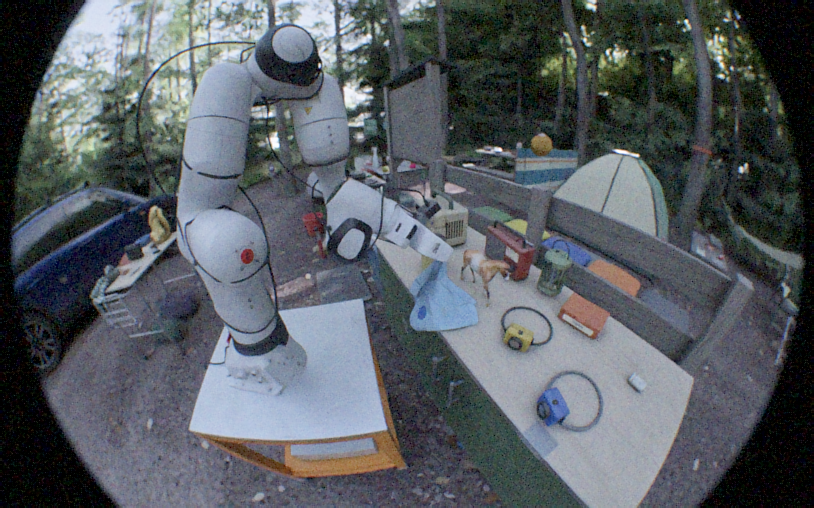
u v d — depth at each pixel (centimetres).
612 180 193.5
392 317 115.6
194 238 22.2
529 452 29.4
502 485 39.6
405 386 103.4
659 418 18.8
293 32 22.4
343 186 43.6
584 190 223.2
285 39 22.0
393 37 561.2
